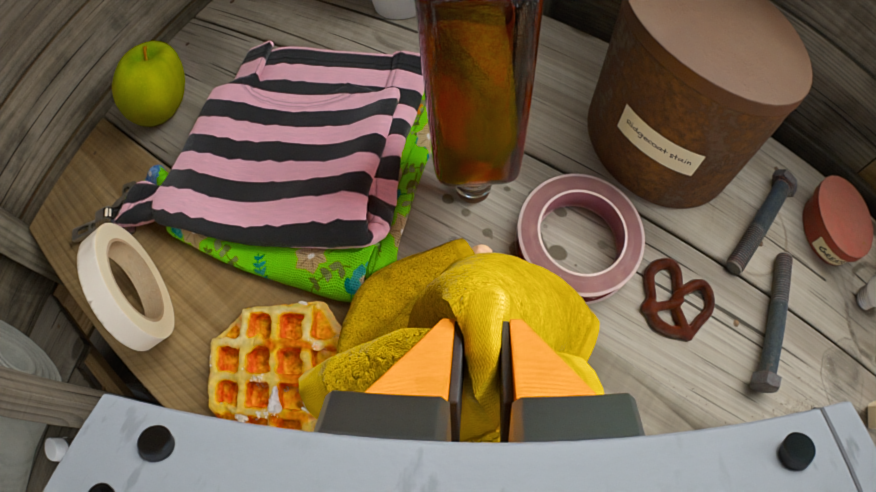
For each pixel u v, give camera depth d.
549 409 0.071
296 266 0.368
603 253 0.382
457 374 0.091
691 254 0.377
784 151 0.412
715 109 0.262
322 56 0.464
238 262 0.380
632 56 0.292
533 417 0.070
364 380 0.128
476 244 0.390
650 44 0.263
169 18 0.539
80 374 0.463
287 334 0.353
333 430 0.069
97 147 0.460
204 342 0.371
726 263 0.374
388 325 0.319
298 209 0.359
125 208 0.401
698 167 0.324
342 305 0.377
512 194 0.404
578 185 0.376
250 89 0.436
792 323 0.348
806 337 0.342
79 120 0.486
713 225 0.386
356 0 0.508
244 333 0.339
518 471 0.052
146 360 0.366
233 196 0.383
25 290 0.495
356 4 0.505
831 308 0.349
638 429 0.066
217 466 0.051
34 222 0.431
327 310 0.359
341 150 0.395
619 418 0.068
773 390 0.310
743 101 0.241
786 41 0.259
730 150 0.295
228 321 0.376
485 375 0.095
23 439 0.345
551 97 0.440
